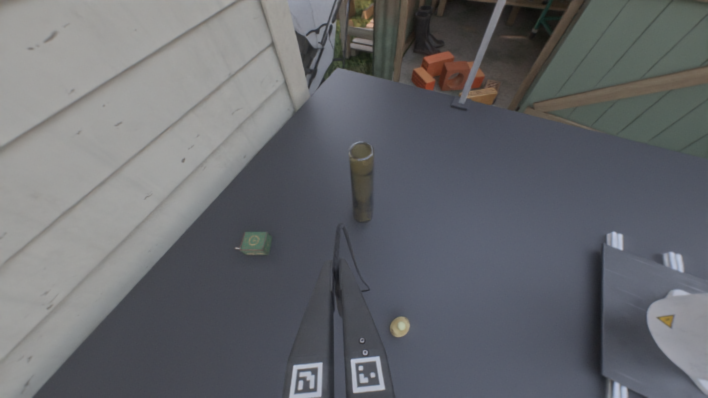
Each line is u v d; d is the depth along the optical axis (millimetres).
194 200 792
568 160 740
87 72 464
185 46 608
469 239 631
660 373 443
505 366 486
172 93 616
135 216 640
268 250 647
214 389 500
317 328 130
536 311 533
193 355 536
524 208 666
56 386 522
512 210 666
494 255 604
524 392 463
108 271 636
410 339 523
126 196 608
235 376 510
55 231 513
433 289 573
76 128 484
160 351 544
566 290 551
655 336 469
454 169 753
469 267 593
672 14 1041
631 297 511
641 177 691
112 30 476
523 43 2562
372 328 128
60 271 540
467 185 719
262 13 769
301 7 1342
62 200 498
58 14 413
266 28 799
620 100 1340
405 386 481
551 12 2871
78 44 443
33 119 424
